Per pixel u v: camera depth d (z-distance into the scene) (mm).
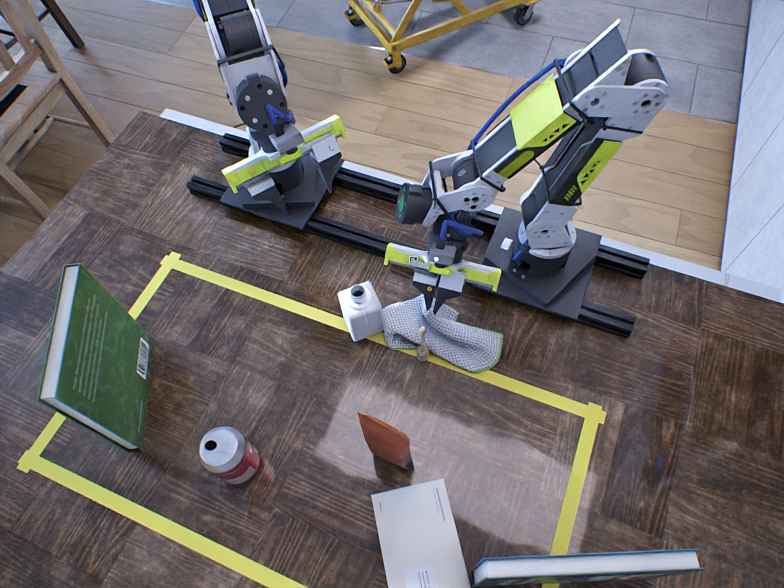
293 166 1075
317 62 2460
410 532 844
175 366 996
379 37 2333
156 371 993
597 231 1962
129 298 1069
